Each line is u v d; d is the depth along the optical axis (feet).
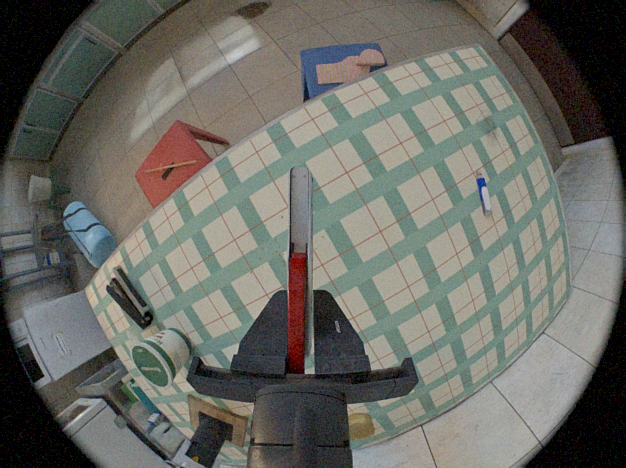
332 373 0.393
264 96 3.461
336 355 0.454
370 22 3.163
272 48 3.372
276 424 0.278
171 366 0.942
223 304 1.195
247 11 3.311
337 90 1.063
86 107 3.835
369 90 1.050
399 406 1.168
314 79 2.002
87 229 3.246
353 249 1.119
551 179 0.961
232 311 1.194
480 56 0.942
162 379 0.902
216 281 1.188
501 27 2.260
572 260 1.240
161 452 1.246
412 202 1.079
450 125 1.026
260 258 1.155
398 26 3.118
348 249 1.121
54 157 4.121
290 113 1.092
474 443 0.706
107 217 3.912
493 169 1.019
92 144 3.857
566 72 1.291
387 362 1.149
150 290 1.238
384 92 1.044
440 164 1.051
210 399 1.275
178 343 1.111
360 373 0.398
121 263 1.249
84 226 3.248
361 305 1.136
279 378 0.405
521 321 1.057
